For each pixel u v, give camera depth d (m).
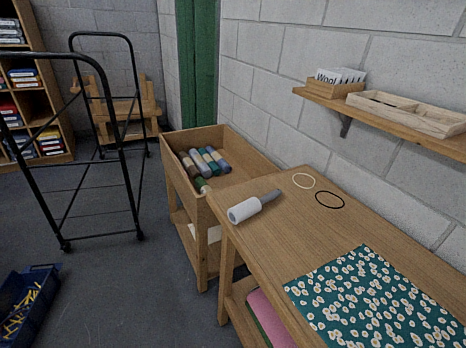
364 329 0.480
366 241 0.678
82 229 1.756
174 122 3.084
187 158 1.496
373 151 0.758
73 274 1.457
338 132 0.861
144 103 2.906
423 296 0.547
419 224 0.680
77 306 1.303
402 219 0.721
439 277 0.592
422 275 0.595
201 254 1.207
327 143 0.916
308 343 0.455
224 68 1.542
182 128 2.790
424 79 0.599
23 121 2.122
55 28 2.362
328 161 0.934
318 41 0.857
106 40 2.607
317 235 0.687
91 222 1.818
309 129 0.985
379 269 0.600
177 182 1.255
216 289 1.427
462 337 0.477
